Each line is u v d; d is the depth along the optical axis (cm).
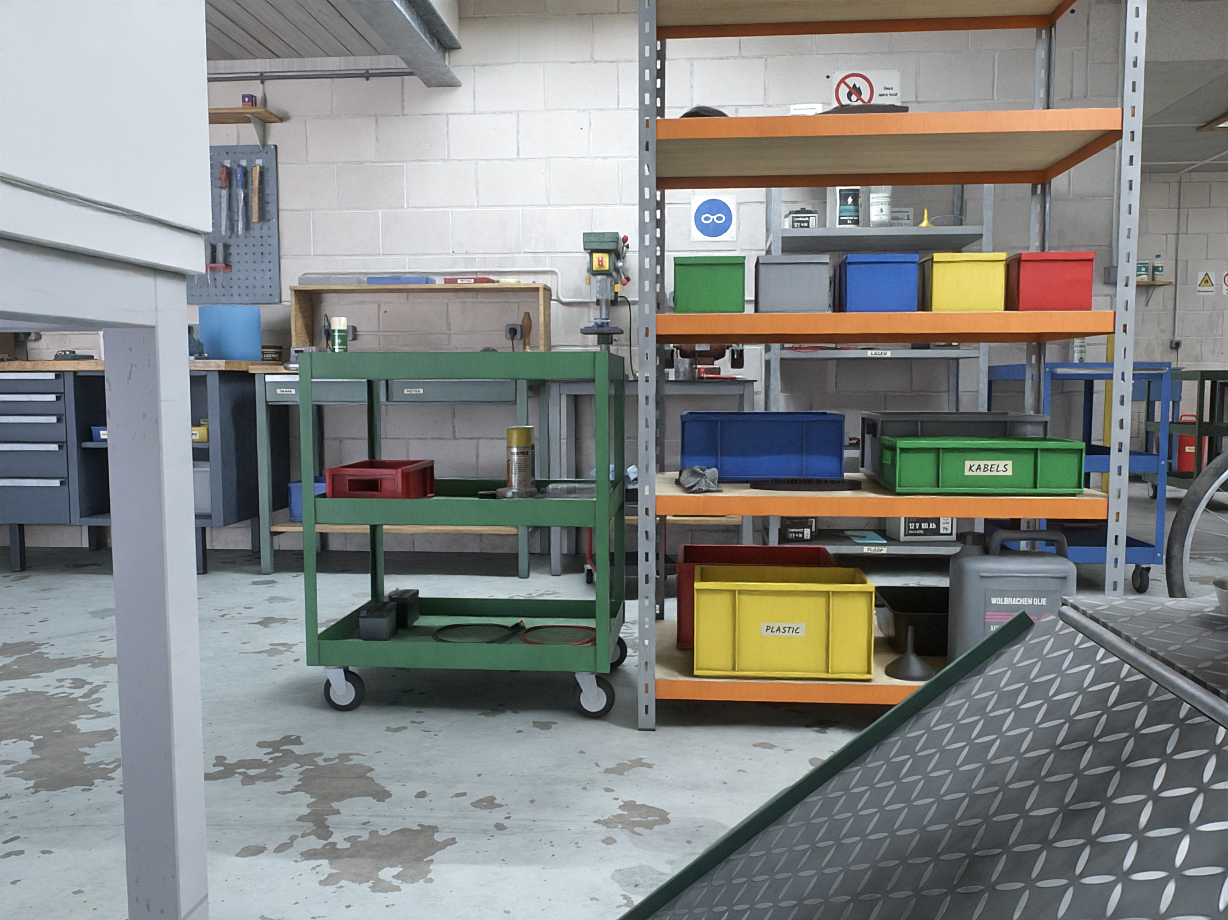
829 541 415.1
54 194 58.0
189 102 71.3
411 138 453.9
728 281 219.0
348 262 460.9
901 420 241.6
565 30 444.4
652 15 214.1
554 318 455.2
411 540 469.3
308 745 218.2
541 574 412.6
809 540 413.9
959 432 241.7
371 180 457.0
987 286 214.5
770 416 244.1
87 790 194.2
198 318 469.0
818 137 228.6
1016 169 263.2
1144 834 68.4
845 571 242.2
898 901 82.3
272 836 174.4
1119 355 211.7
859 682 223.4
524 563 403.0
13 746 217.8
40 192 56.8
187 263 72.4
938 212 437.5
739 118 214.7
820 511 220.0
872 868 89.4
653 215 217.4
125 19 63.7
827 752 213.6
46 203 57.3
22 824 179.2
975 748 94.5
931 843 86.1
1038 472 216.6
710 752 213.8
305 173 459.3
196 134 72.3
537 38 445.7
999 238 436.2
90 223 61.3
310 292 456.0
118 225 64.1
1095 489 441.7
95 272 63.4
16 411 406.8
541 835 174.7
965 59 431.4
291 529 411.0
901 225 423.8
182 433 73.7
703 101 441.9
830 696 223.1
